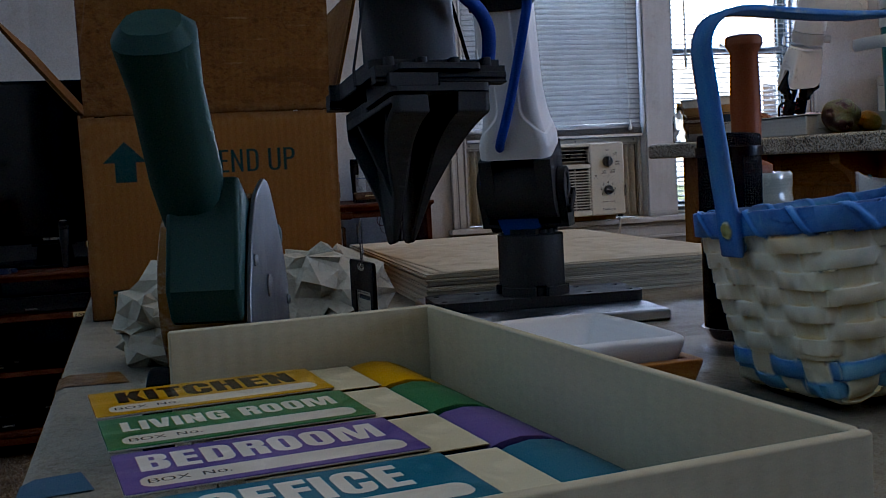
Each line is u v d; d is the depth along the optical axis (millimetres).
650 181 4526
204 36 1112
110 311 1117
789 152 2221
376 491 282
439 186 4276
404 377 433
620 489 215
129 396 420
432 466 302
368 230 4203
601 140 4524
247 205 591
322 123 1161
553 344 375
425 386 414
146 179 1119
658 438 316
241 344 457
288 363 465
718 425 288
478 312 972
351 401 391
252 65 1131
